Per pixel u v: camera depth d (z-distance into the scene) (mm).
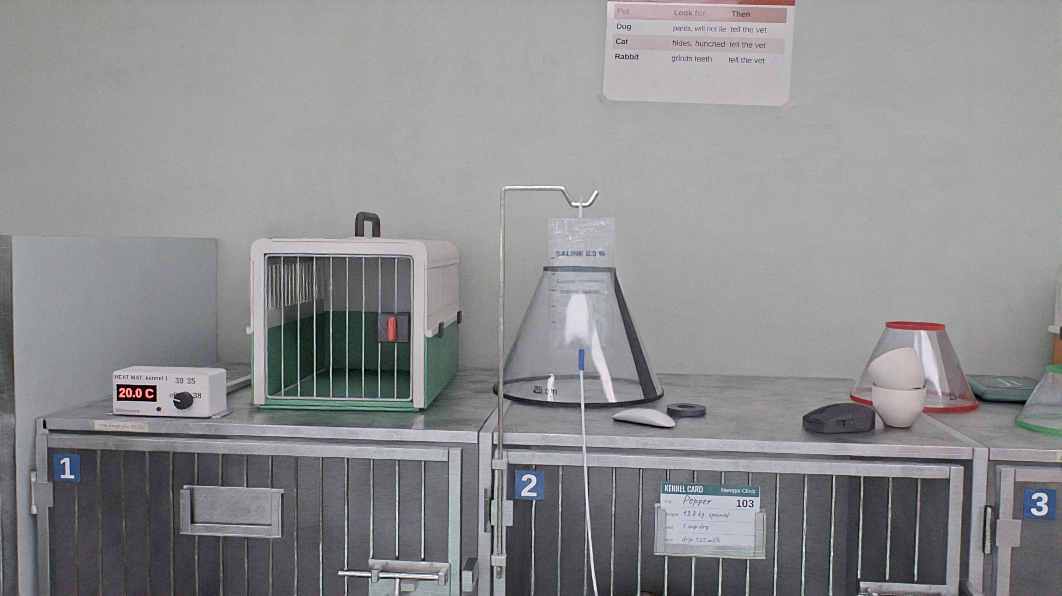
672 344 2053
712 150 2021
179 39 2120
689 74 2015
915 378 1434
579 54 2036
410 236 2095
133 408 1474
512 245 2074
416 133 2081
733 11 1999
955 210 1980
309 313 1882
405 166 2087
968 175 1973
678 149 2028
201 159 2131
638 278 2052
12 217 2183
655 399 1685
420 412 1540
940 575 1447
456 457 1371
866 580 1858
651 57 2021
